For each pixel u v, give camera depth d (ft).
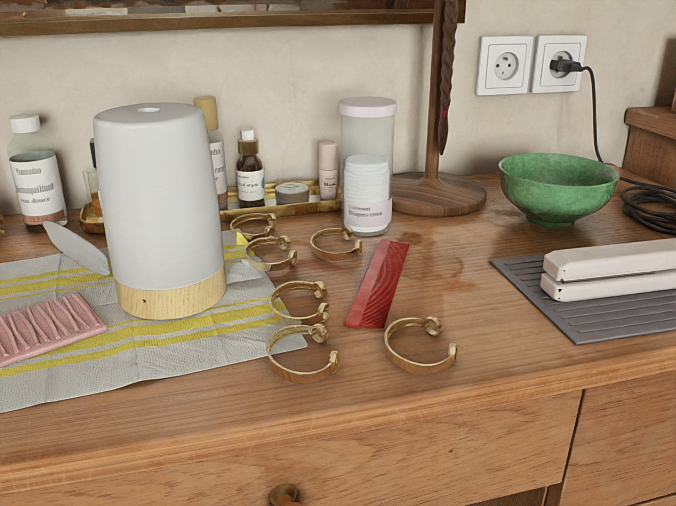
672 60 2.974
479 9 2.611
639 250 1.750
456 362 1.489
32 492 1.275
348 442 1.450
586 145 3.053
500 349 1.540
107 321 1.663
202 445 1.262
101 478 1.233
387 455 1.504
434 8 2.273
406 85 2.672
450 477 1.602
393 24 2.442
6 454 1.193
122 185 1.497
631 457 1.782
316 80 2.559
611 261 1.706
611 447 1.734
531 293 1.794
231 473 1.396
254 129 2.579
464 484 1.629
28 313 1.655
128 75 2.356
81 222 2.245
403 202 2.422
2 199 2.426
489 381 1.417
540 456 1.664
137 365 1.453
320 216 2.410
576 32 2.775
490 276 1.919
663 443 1.797
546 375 1.446
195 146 1.537
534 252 2.087
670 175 2.834
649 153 2.952
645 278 1.763
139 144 1.454
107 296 1.793
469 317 1.687
